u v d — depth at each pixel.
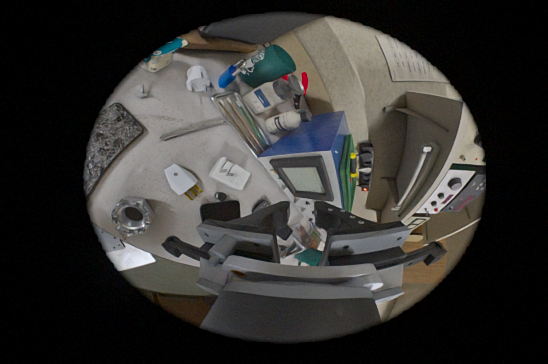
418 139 0.230
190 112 0.121
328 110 0.412
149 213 0.077
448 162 0.113
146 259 0.177
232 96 0.166
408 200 0.294
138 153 0.077
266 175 0.263
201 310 0.325
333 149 0.154
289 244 0.358
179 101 0.102
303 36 0.165
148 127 0.080
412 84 0.164
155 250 0.081
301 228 0.377
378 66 0.179
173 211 0.115
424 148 0.163
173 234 0.109
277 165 0.196
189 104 0.116
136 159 0.076
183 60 0.071
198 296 0.517
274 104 0.180
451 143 0.091
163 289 0.308
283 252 0.296
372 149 0.442
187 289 0.477
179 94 0.098
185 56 0.069
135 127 0.063
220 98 0.149
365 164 0.525
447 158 0.111
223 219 0.171
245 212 0.218
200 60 0.093
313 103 0.411
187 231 0.127
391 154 0.440
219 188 0.176
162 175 0.105
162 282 0.342
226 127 0.175
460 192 0.123
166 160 0.108
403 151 0.392
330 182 0.190
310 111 0.449
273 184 0.283
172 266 0.480
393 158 0.449
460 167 0.104
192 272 0.594
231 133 0.185
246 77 0.163
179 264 0.534
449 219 0.263
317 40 0.169
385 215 0.636
